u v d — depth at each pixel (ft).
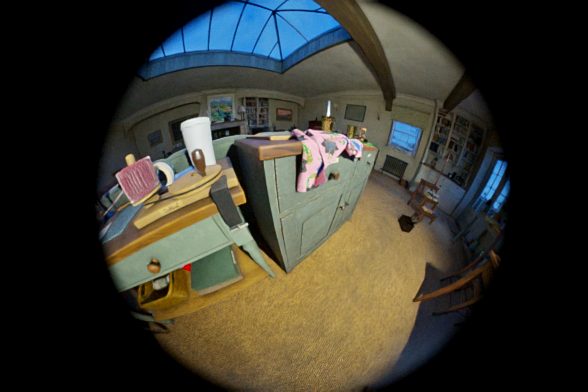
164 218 0.295
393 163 8.188
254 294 1.592
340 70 4.394
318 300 1.617
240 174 2.004
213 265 1.218
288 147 0.582
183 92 3.021
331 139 0.855
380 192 5.731
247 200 2.329
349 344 0.699
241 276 1.377
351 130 2.067
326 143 0.732
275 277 2.015
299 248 1.738
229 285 1.263
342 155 1.134
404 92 3.856
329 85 7.428
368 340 0.668
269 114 11.871
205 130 0.563
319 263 2.391
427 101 2.840
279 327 1.075
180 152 0.945
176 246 0.382
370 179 7.356
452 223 2.955
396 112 5.638
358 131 9.796
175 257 0.380
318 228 1.799
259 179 0.782
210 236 0.588
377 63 2.070
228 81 4.871
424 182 3.449
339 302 1.545
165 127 4.122
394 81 3.273
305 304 1.541
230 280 1.242
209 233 0.574
